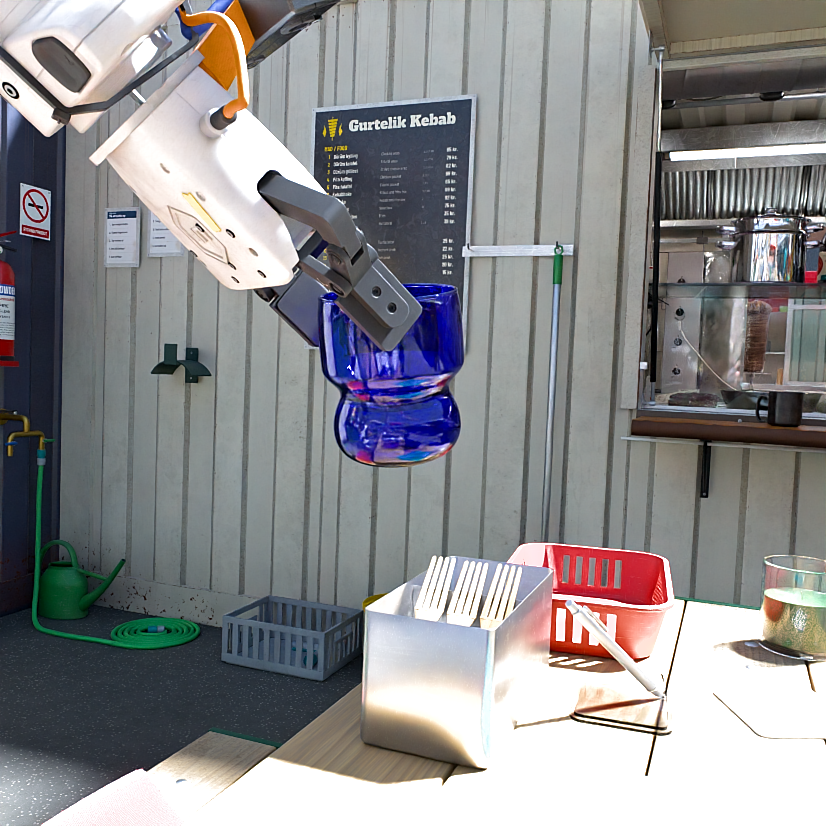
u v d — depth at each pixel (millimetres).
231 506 3188
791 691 727
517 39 2709
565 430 2716
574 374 2682
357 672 2806
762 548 2493
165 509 3304
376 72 2897
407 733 580
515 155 2726
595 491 2671
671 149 4260
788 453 2457
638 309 2593
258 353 3138
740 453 2523
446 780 560
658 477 2597
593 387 2661
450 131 2802
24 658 2810
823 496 2443
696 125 4183
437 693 570
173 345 3097
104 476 3411
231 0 386
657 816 511
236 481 3175
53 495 3478
